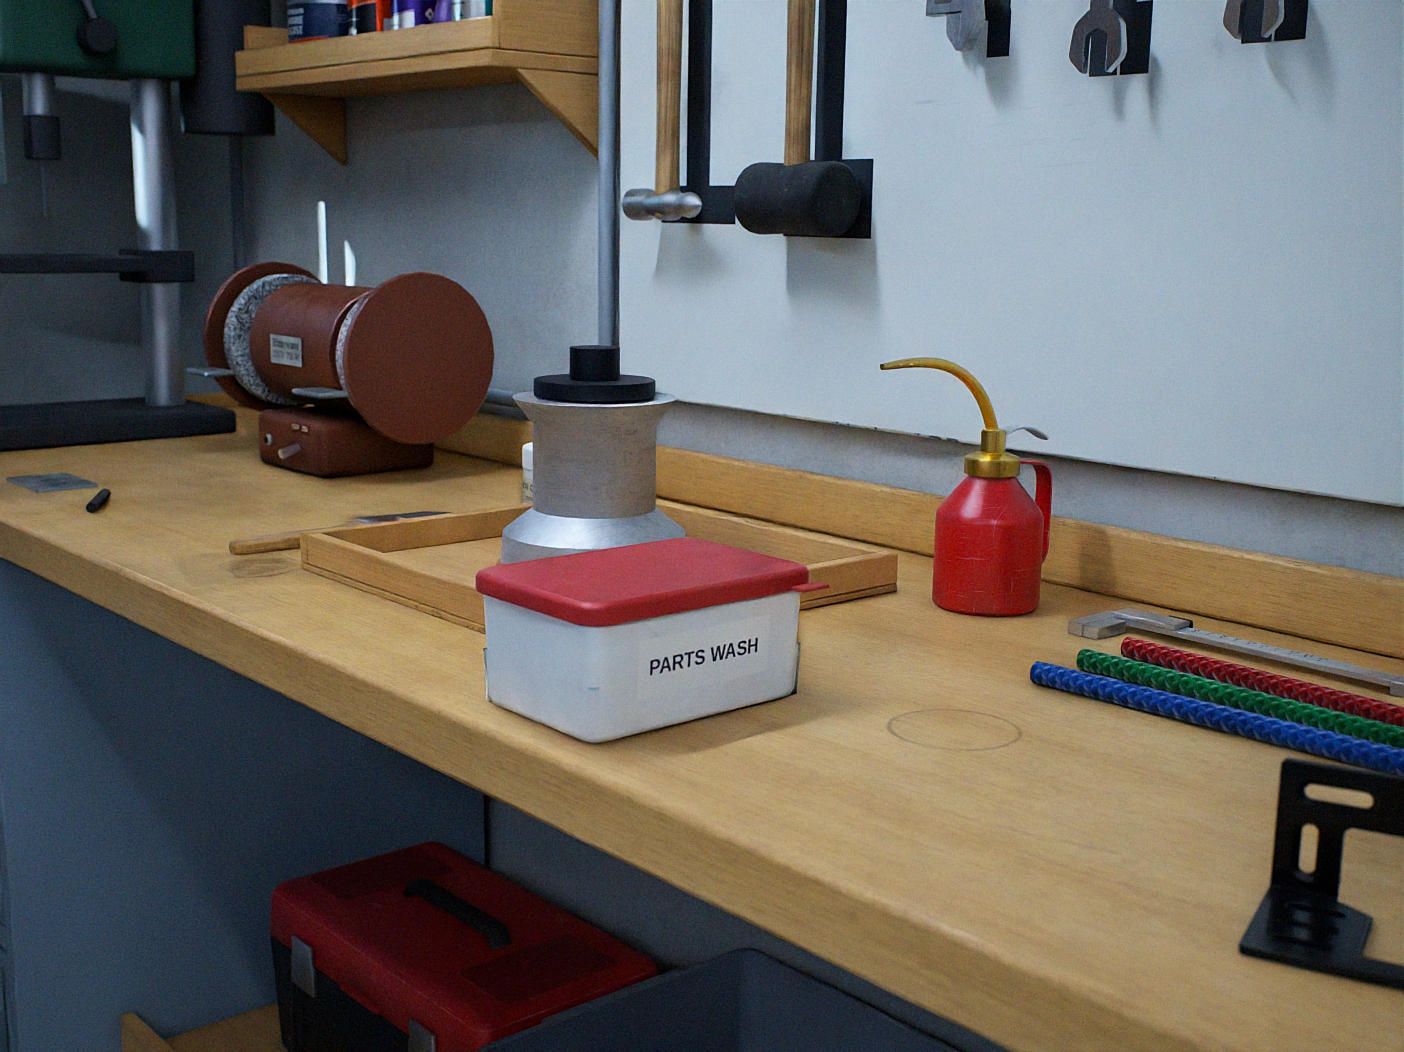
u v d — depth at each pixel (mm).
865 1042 1386
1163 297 1163
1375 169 1036
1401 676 991
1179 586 1180
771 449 1517
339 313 1665
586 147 1639
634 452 1202
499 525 1381
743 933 1629
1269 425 1112
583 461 1191
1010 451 1307
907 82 1318
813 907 706
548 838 1874
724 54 1475
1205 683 956
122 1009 1676
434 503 1572
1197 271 1140
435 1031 1437
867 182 1362
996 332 1279
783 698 955
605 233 1626
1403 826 657
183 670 1663
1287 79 1074
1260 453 1119
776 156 1440
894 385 1366
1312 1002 592
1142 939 642
